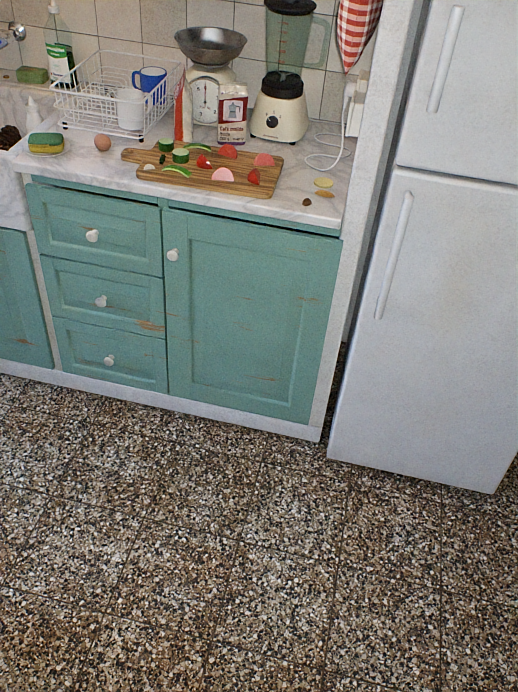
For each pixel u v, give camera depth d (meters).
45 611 1.698
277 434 2.213
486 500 2.069
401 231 1.405
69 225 1.774
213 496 2.005
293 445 2.182
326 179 1.691
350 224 1.595
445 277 1.531
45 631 1.659
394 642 1.704
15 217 1.798
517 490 2.108
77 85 1.871
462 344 1.655
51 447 2.101
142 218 1.701
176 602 1.742
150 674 1.599
